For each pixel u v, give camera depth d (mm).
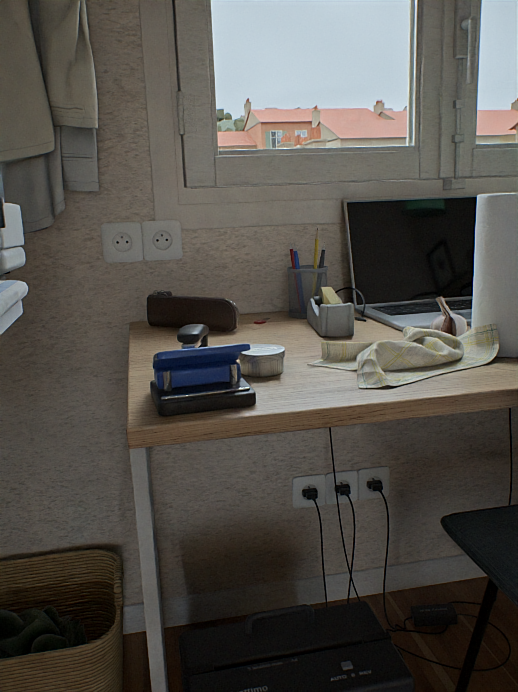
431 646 1363
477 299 898
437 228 1319
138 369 897
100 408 1322
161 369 746
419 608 1445
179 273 1292
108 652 1083
